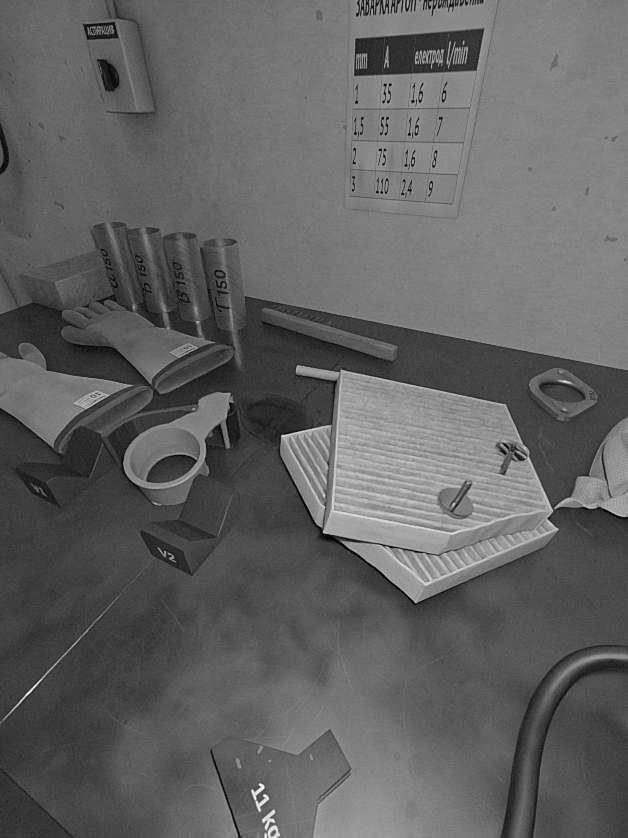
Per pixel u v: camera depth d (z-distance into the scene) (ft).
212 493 1.360
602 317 2.278
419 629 1.123
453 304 2.603
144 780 0.889
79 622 1.152
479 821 0.835
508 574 1.249
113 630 1.133
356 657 1.069
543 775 0.889
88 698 1.009
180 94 2.678
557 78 1.863
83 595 1.214
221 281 2.399
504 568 1.265
